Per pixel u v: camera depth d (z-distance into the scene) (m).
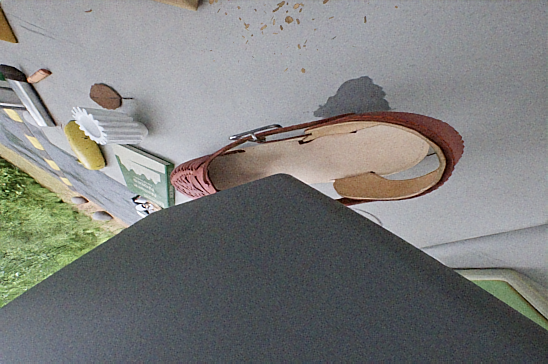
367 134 0.086
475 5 0.056
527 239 0.092
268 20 0.082
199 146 0.163
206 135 0.149
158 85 0.138
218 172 0.161
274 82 0.098
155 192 0.259
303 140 0.101
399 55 0.070
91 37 0.139
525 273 0.101
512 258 0.099
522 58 0.058
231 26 0.091
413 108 0.078
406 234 0.121
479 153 0.078
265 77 0.099
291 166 0.120
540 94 0.061
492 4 0.055
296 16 0.077
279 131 0.066
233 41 0.095
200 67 0.113
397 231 0.123
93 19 0.127
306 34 0.079
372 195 0.071
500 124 0.070
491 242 0.102
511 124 0.068
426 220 0.108
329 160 0.104
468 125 0.074
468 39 0.061
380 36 0.070
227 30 0.093
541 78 0.059
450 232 0.106
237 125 0.128
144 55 0.127
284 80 0.095
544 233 0.088
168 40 0.111
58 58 0.176
